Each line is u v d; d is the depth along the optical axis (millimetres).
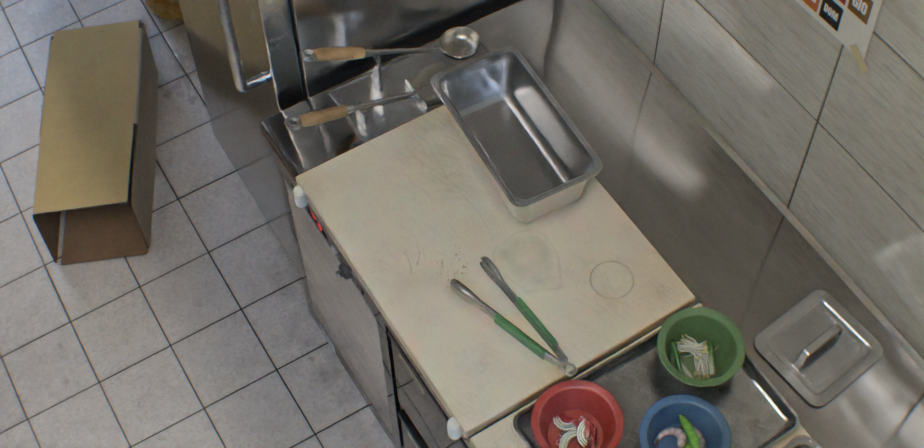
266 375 2888
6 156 3284
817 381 1908
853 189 1904
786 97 1960
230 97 2680
